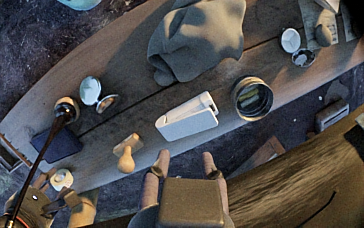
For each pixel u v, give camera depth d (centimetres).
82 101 32.0
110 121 37.7
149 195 15.5
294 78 32.8
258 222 22.7
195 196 9.8
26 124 37.1
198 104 33.0
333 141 23.0
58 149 39.8
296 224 19.2
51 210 24.8
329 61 29.8
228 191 28.9
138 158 43.5
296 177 23.8
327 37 24.7
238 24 26.0
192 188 10.4
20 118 36.1
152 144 41.4
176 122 33.0
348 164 19.0
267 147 156.1
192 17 23.1
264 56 30.5
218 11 22.2
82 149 41.6
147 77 32.9
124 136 39.9
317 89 132.3
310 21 25.3
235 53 27.8
